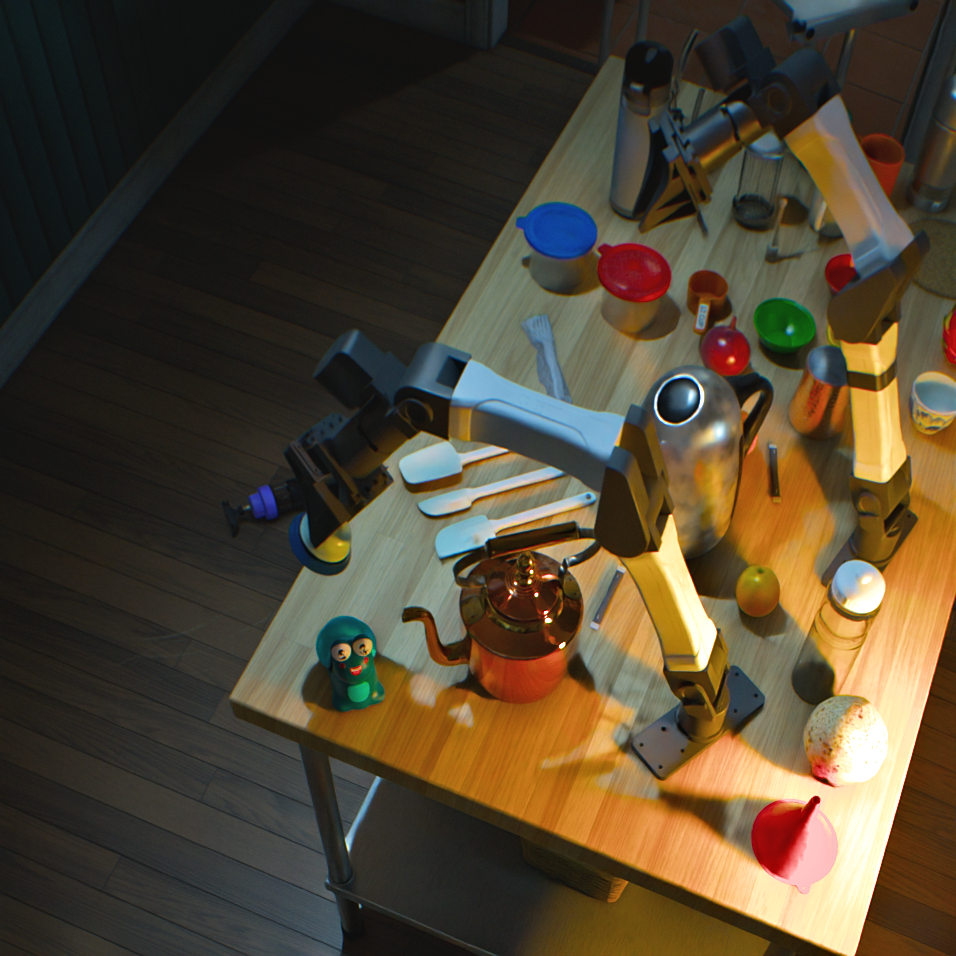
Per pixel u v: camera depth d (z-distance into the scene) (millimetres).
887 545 1693
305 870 2417
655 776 1578
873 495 1620
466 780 1552
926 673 1681
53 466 2724
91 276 2952
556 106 3351
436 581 1660
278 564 2678
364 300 2997
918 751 2655
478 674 1548
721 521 1649
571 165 2004
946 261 1992
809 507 1771
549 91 3374
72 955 2308
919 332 1933
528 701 1583
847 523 1767
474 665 1535
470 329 1840
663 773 1570
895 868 2543
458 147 3246
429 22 3407
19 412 2774
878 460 1581
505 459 1750
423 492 1714
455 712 1587
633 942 2154
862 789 1602
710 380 1510
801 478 1790
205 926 2354
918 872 2545
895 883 2530
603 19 2802
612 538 1288
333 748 1568
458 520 1701
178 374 2856
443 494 1700
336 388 1248
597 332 1862
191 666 2563
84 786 2439
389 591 1647
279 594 2649
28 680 2515
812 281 1953
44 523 2664
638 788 1571
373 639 1572
